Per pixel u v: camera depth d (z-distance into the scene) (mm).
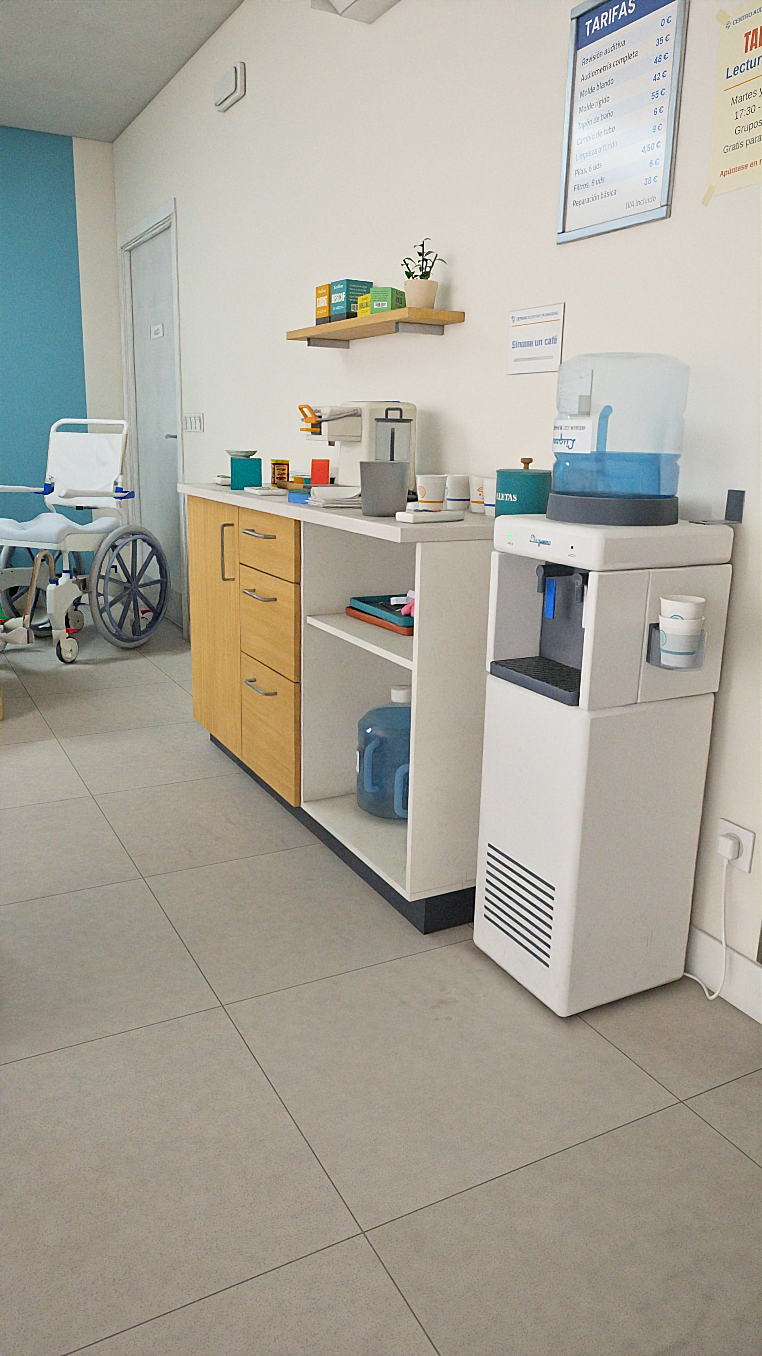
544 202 2154
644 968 1867
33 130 5168
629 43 1877
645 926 1840
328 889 2309
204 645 3138
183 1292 1226
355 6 2640
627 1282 1255
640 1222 1351
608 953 1808
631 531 1600
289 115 3291
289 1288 1235
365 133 2839
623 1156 1474
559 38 2058
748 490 1734
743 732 1799
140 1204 1363
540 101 2133
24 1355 1138
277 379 3610
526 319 2247
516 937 1893
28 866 2394
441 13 2436
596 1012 1841
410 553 2541
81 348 5535
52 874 2354
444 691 1985
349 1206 1368
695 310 1802
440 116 2485
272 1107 1563
